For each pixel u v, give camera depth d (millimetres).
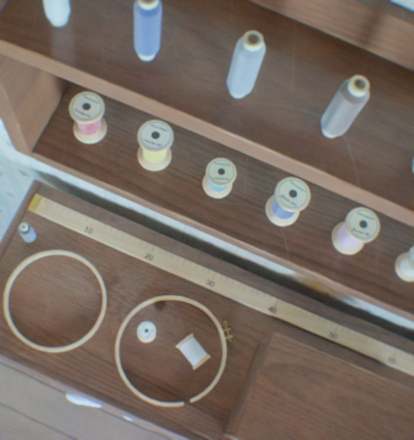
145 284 927
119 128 564
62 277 919
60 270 922
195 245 1002
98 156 554
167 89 373
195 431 868
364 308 944
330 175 365
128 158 556
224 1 397
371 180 366
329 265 542
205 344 907
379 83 388
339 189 374
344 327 924
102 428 1729
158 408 873
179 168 557
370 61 392
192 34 386
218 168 528
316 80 384
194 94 373
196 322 916
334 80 385
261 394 794
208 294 931
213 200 551
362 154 371
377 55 394
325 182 373
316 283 928
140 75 374
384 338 933
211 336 912
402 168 370
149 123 522
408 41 370
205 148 565
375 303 543
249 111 373
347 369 814
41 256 925
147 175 553
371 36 380
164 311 917
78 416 1733
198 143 566
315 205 558
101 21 384
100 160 553
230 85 363
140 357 894
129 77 373
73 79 384
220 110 371
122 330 897
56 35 378
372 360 921
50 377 873
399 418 799
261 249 541
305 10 384
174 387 885
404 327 951
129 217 1010
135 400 874
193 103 371
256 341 915
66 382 873
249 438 776
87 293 915
